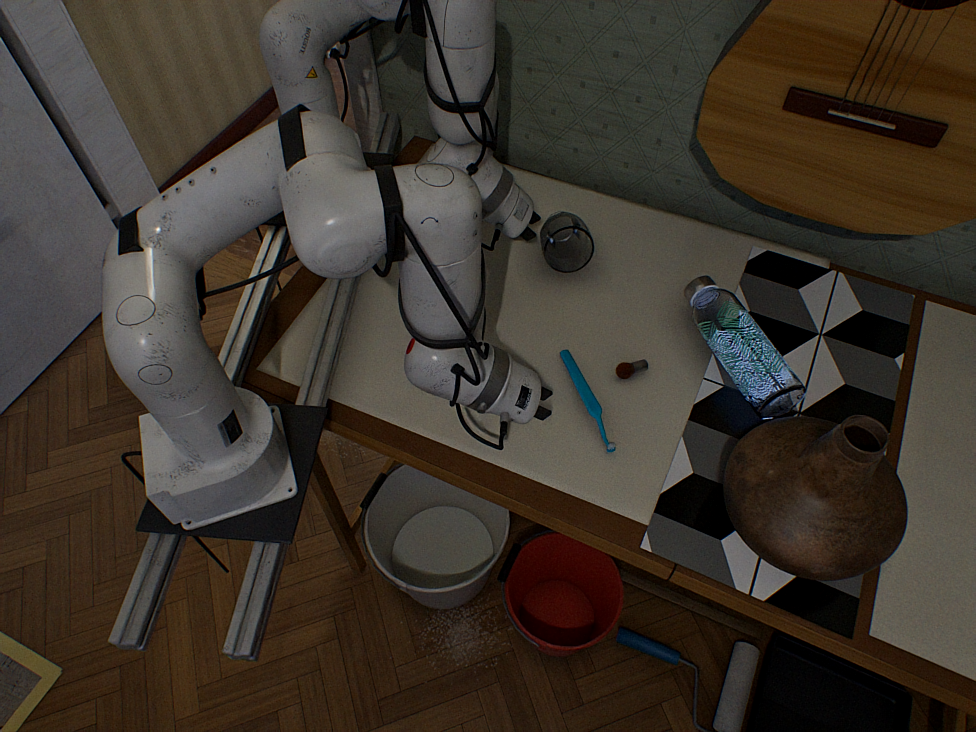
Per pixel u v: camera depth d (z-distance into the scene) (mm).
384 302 1019
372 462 1769
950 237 992
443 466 868
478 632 1531
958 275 1031
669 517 827
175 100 2192
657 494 845
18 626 1543
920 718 1433
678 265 1059
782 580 784
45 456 1783
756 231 1126
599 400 922
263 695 1461
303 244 557
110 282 622
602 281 1041
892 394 924
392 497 1506
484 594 1579
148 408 662
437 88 811
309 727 1426
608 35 987
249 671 1488
